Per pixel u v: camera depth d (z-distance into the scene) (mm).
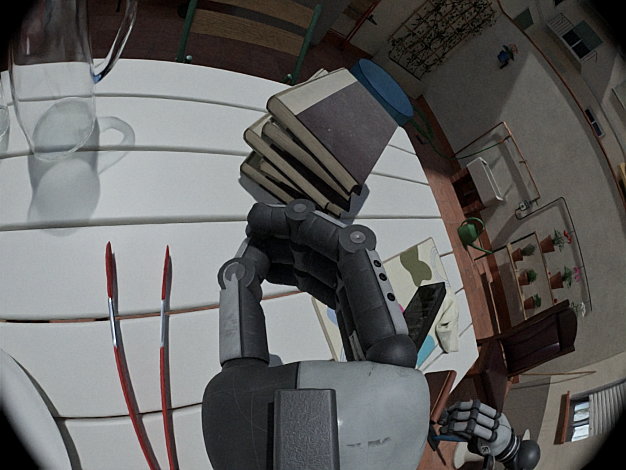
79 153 209
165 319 221
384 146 337
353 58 2696
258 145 296
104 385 156
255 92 416
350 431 53
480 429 262
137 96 284
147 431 162
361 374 68
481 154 2784
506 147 2471
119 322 192
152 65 310
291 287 320
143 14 1168
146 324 208
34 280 141
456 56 2821
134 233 231
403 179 604
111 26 980
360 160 288
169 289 235
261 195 345
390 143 629
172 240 255
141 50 1080
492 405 1111
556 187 1956
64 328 150
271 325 286
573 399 1197
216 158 325
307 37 708
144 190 252
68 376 134
